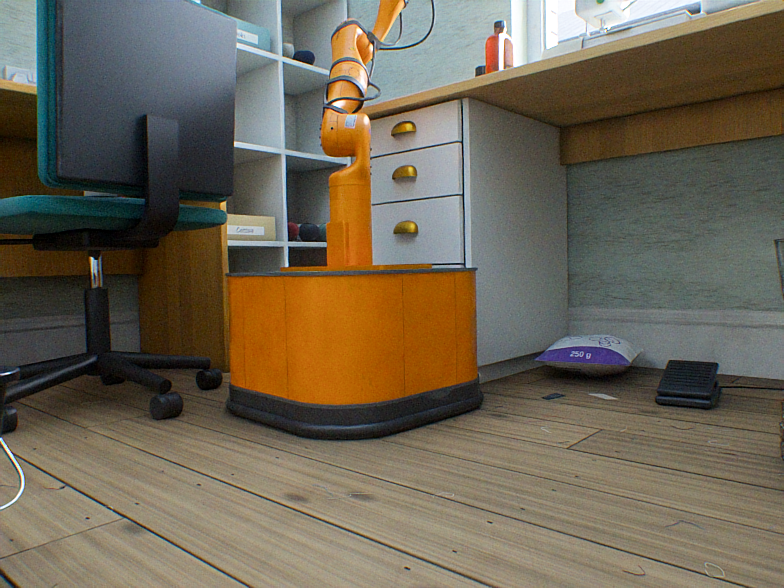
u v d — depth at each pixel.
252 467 0.939
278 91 2.226
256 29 2.162
